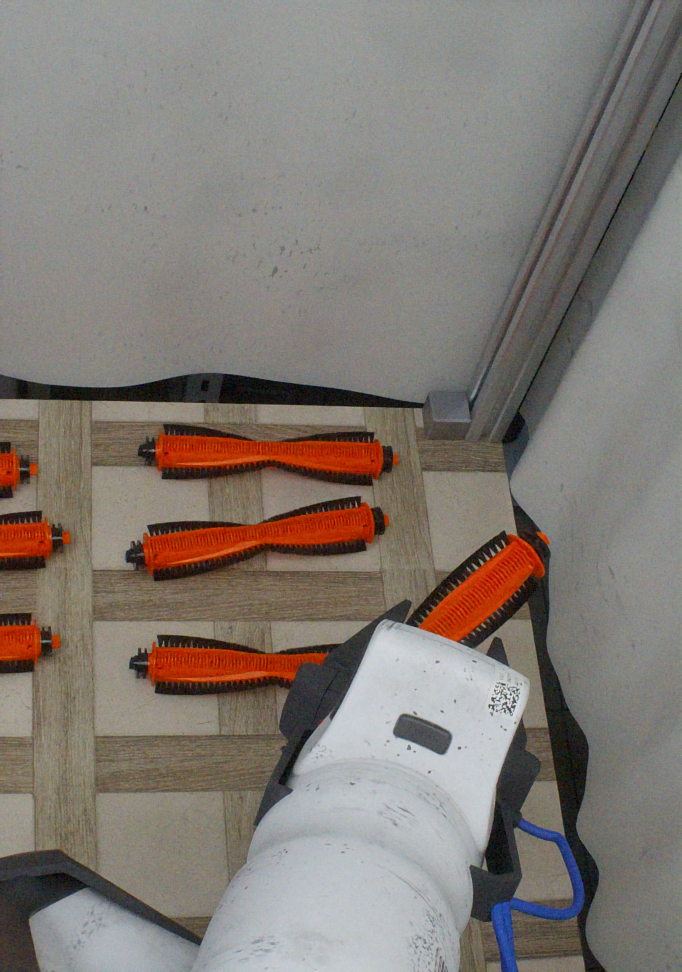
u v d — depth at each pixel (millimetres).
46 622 962
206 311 1024
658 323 860
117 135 850
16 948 409
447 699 539
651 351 875
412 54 811
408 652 541
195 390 1594
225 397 1764
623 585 897
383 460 1055
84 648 958
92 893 522
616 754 919
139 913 525
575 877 590
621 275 880
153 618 979
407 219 936
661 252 831
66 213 899
